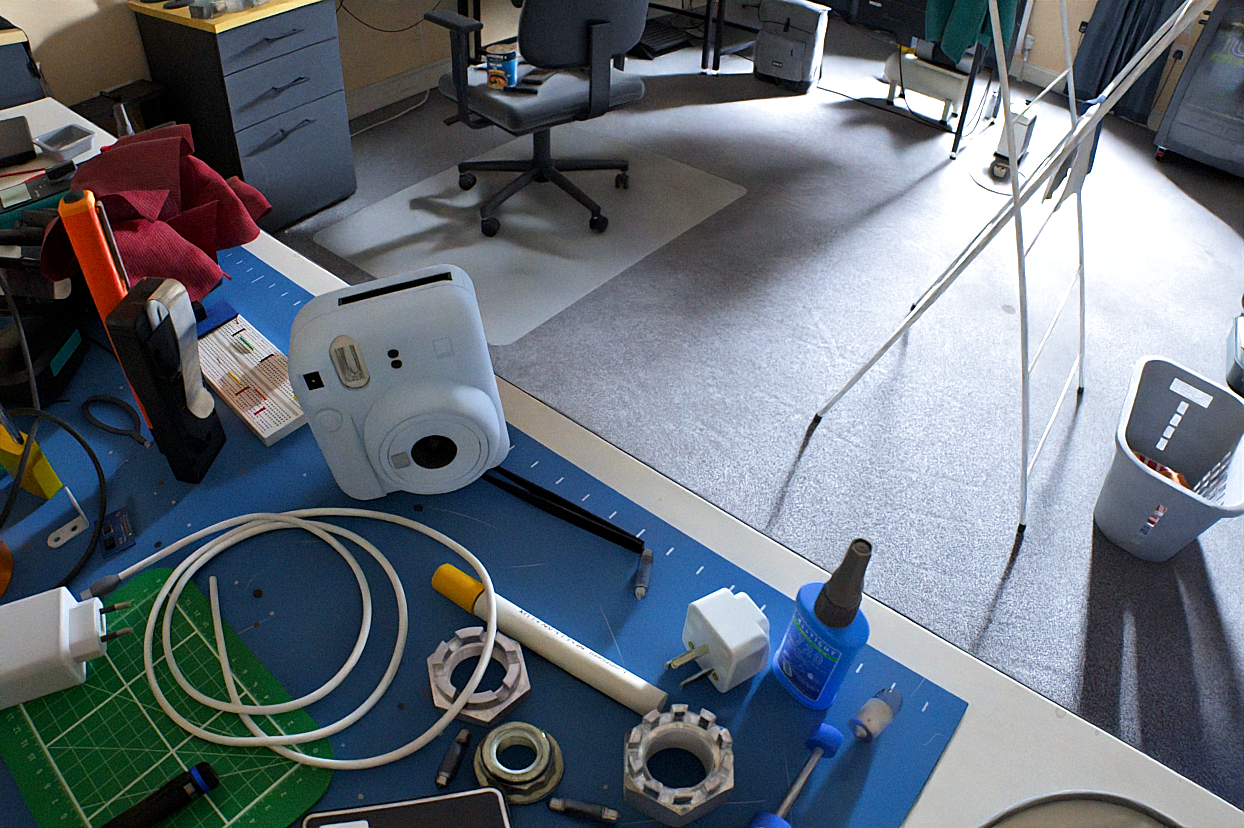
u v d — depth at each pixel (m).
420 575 0.413
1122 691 1.306
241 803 0.304
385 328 0.371
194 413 0.418
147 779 0.305
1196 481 1.664
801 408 1.875
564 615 0.400
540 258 2.308
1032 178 1.590
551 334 2.043
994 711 0.362
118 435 0.474
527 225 2.449
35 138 0.822
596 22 1.982
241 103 2.014
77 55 2.065
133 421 0.485
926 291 2.140
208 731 0.328
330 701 0.353
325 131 2.310
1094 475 1.742
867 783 0.334
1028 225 2.680
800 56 3.337
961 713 0.360
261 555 0.413
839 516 1.632
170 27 1.992
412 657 0.375
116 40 2.139
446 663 0.362
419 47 3.206
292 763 0.322
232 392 0.498
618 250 2.357
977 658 0.387
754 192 2.685
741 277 2.279
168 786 0.290
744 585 0.418
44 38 1.972
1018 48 3.986
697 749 0.339
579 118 2.183
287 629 0.380
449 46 3.336
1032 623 1.432
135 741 0.318
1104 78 3.764
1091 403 1.943
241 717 0.332
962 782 0.334
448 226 2.433
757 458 1.748
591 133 3.000
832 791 0.331
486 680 0.369
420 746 0.332
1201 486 1.615
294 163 2.275
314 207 2.423
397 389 0.390
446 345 0.384
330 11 2.091
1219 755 1.199
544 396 1.868
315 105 2.229
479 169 2.548
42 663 0.315
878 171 2.897
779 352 2.029
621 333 2.057
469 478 0.424
